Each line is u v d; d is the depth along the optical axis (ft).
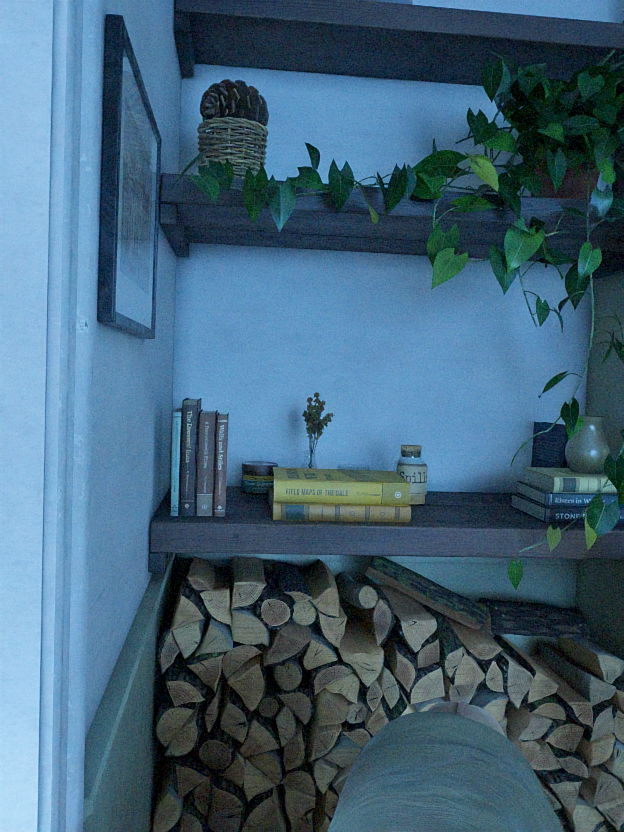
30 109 1.921
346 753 5.202
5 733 2.010
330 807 5.237
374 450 6.272
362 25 5.185
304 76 6.032
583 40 5.332
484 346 6.307
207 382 6.107
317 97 6.051
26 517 1.983
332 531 4.725
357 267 6.165
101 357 2.785
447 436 6.324
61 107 1.944
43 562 2.010
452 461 6.341
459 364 6.296
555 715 5.367
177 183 4.585
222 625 4.997
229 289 6.078
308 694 5.129
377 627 5.254
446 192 4.746
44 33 1.915
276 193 4.288
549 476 5.228
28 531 1.986
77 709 2.213
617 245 5.414
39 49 1.916
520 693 5.358
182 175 4.587
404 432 6.287
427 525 4.828
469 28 5.251
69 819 2.219
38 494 1.984
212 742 4.928
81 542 2.187
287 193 4.423
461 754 2.511
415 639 5.244
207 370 6.101
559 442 5.806
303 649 5.017
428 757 2.522
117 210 2.661
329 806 5.235
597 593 6.092
